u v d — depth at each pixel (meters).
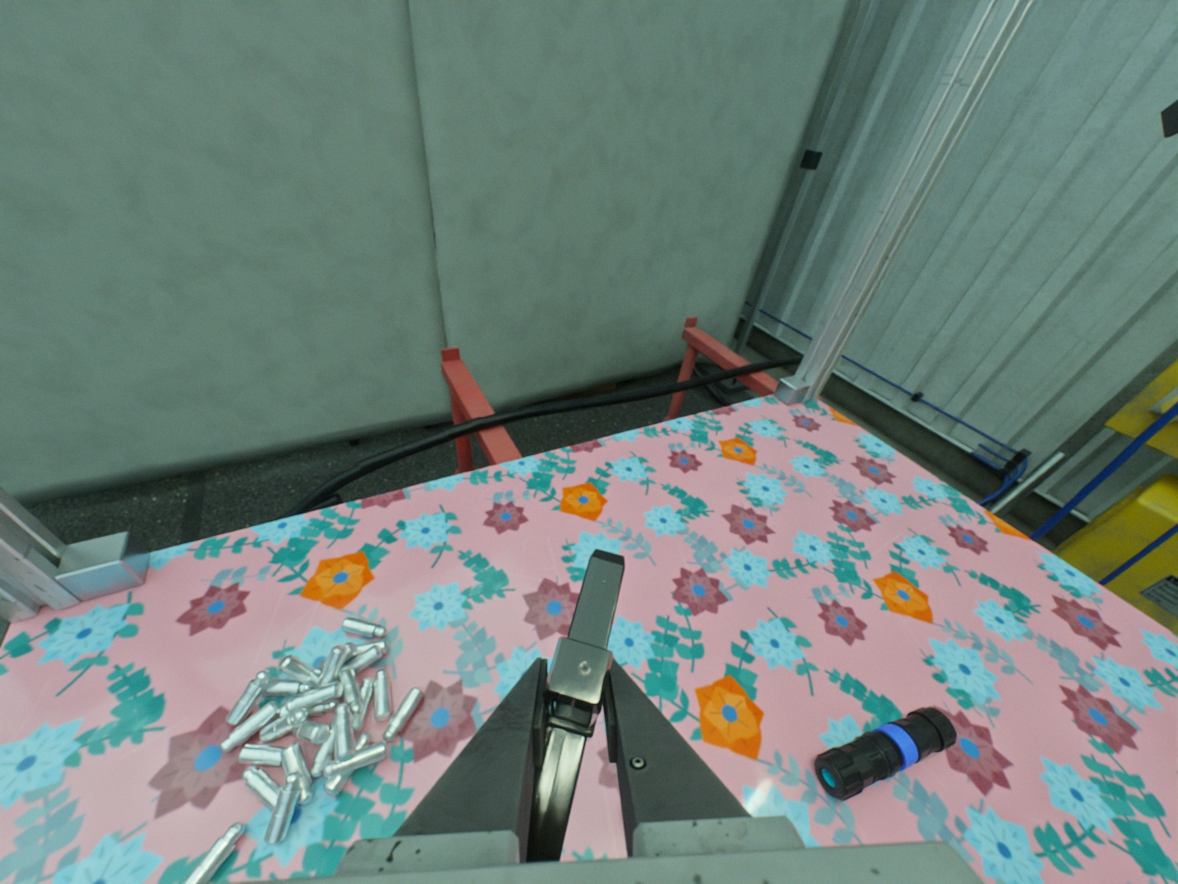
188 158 0.944
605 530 0.493
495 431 0.818
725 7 1.270
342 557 0.426
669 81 1.320
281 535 0.436
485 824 0.077
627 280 1.693
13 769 0.282
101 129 0.864
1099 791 0.352
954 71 0.499
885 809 0.324
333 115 1.010
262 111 0.953
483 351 1.580
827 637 0.425
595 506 0.519
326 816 0.283
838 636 0.428
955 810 0.329
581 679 0.112
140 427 1.210
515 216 1.345
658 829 0.072
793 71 1.489
